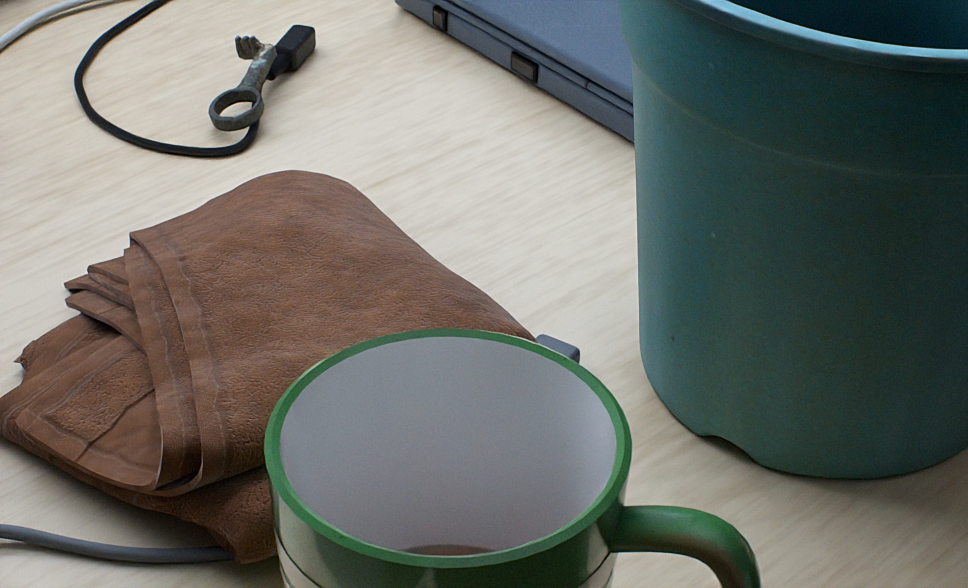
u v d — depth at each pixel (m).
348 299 0.542
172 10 0.774
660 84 0.475
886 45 0.420
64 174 0.662
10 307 0.592
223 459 0.481
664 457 0.536
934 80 0.425
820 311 0.484
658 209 0.510
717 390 0.523
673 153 0.489
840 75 0.430
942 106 0.431
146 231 0.610
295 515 0.373
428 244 0.627
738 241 0.484
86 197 0.649
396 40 0.752
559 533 0.368
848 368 0.495
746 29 0.431
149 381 0.528
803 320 0.488
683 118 0.477
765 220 0.473
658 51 0.469
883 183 0.452
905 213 0.458
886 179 0.451
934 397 0.507
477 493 0.450
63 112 0.700
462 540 0.459
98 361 0.536
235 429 0.486
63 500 0.515
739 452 0.538
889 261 0.469
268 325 0.532
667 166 0.495
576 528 0.370
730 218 0.481
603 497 0.377
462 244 0.627
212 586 0.488
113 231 0.631
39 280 0.605
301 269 0.556
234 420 0.488
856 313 0.482
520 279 0.610
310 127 0.692
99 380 0.529
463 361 0.428
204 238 0.574
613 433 0.398
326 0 0.783
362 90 0.716
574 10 0.723
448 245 0.626
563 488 0.433
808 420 0.511
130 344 0.543
